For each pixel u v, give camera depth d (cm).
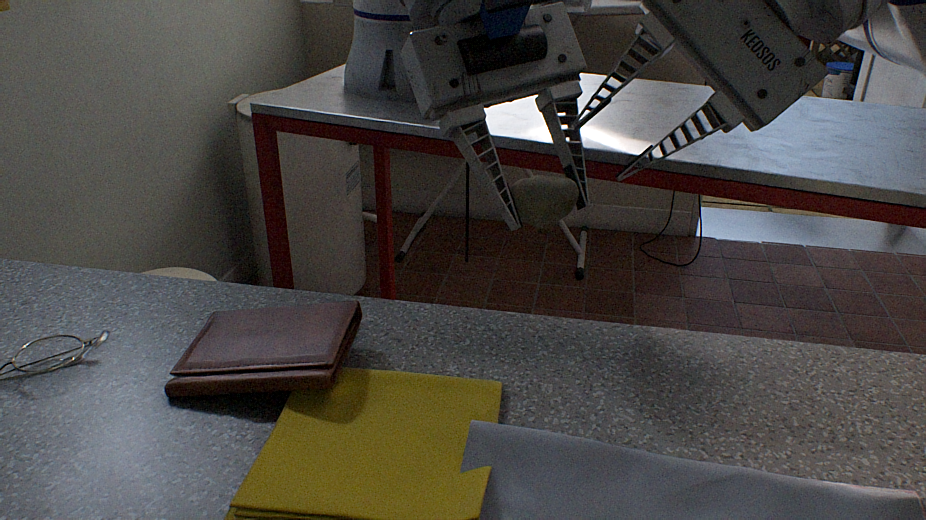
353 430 42.6
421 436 42.2
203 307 55.7
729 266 255.8
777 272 252.3
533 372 48.6
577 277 246.3
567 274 250.3
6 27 136.1
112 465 40.7
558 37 52.3
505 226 284.1
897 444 42.6
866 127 97.4
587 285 243.4
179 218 200.1
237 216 233.1
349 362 49.5
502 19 48.3
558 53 52.1
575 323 54.0
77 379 47.6
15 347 50.8
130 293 57.5
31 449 41.8
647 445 42.4
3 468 40.4
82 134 159.2
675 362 49.7
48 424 43.7
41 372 46.4
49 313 54.8
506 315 54.9
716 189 85.4
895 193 77.9
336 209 212.7
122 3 168.2
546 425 43.9
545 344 51.5
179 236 200.9
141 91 178.3
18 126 141.2
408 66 51.0
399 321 54.1
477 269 253.0
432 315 54.9
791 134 94.5
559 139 52.5
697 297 236.9
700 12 48.6
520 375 48.3
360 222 225.1
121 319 54.1
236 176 230.0
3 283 58.8
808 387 47.3
